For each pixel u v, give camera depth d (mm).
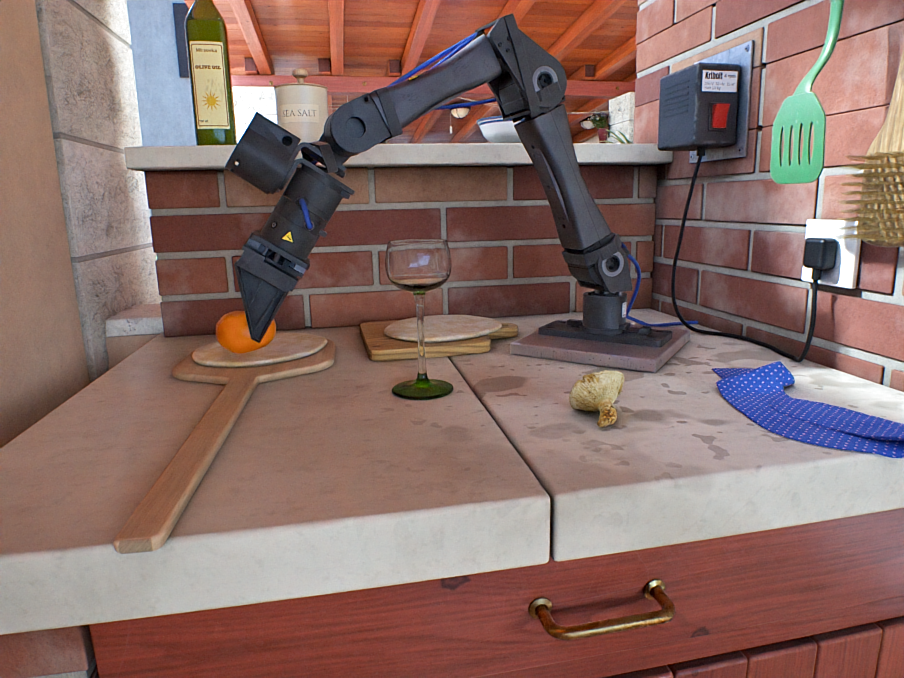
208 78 961
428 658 500
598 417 607
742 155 902
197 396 705
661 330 877
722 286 981
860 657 605
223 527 411
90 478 490
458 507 435
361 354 889
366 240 1074
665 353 793
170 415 641
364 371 797
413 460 515
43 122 944
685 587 538
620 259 833
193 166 942
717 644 571
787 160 681
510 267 1140
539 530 450
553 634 478
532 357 849
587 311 873
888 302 680
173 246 1012
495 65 723
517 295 1151
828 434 541
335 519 420
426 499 446
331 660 482
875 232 584
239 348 686
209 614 453
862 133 696
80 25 1072
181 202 1000
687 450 521
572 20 4481
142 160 925
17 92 867
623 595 526
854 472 501
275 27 4384
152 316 1140
